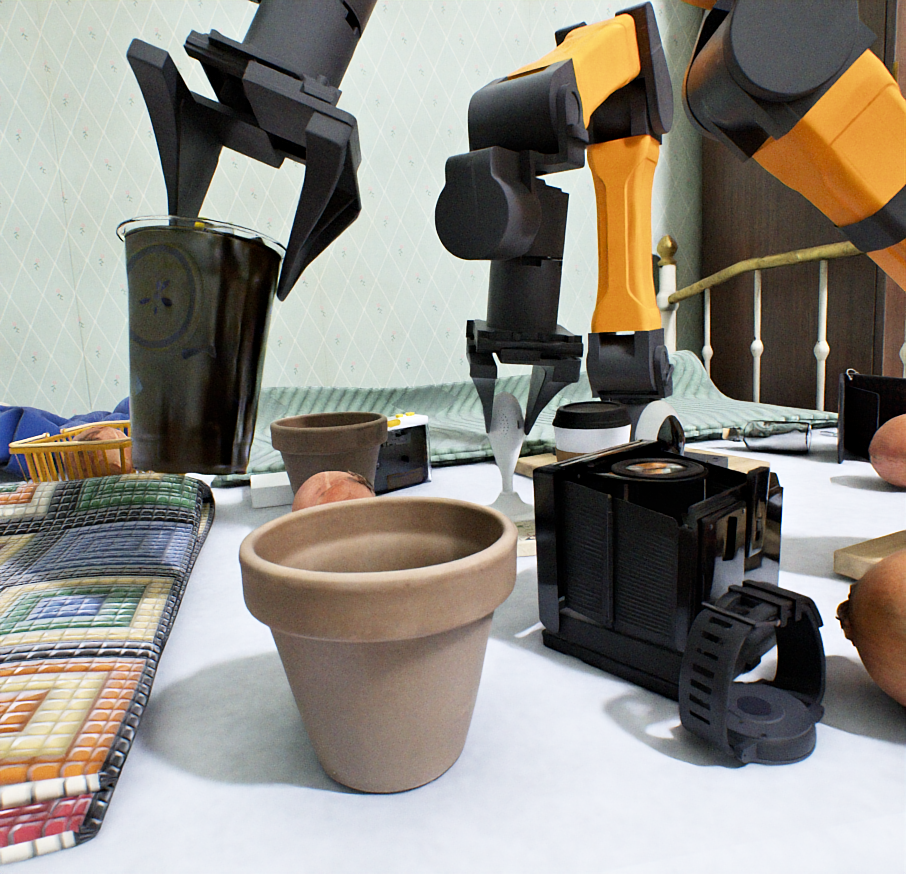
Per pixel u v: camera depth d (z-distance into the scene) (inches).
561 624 14.37
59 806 9.92
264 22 14.19
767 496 13.42
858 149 14.03
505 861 8.90
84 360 58.26
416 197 61.11
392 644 9.24
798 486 26.66
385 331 62.24
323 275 60.65
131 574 18.57
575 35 23.64
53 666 13.22
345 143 13.21
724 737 10.25
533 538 20.73
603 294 27.97
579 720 11.94
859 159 14.08
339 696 9.64
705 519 11.93
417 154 60.63
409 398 45.72
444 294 62.70
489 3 59.96
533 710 12.33
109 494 24.33
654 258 65.66
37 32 54.43
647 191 27.42
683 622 12.18
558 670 13.69
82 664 13.37
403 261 61.67
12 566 19.73
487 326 20.80
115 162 56.62
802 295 52.06
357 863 9.01
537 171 20.36
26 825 9.51
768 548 14.13
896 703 11.91
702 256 65.31
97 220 56.98
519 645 14.89
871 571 11.69
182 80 13.91
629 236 27.01
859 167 14.11
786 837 9.03
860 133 13.94
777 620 10.53
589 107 21.40
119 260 57.67
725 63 13.78
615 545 13.16
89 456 29.31
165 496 24.47
